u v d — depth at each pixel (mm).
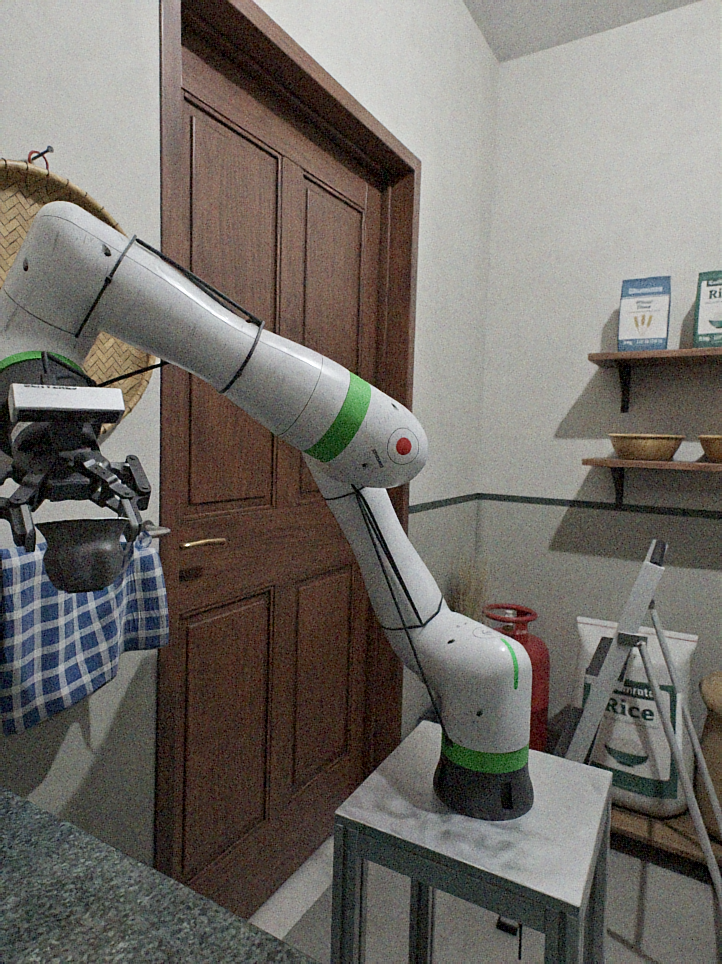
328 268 1748
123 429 1058
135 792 1131
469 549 2559
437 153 2061
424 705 2248
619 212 2293
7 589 822
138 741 1129
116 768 1091
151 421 1107
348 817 905
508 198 2499
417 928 1205
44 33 909
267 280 1525
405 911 1661
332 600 1872
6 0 863
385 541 969
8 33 867
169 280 683
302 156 1611
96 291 651
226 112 1371
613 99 2290
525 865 818
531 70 2435
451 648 965
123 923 508
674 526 2242
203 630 1407
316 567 1780
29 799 957
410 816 910
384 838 877
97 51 981
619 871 1845
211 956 479
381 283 1982
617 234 2299
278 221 1548
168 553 1152
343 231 1803
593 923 1049
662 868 1867
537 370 2467
